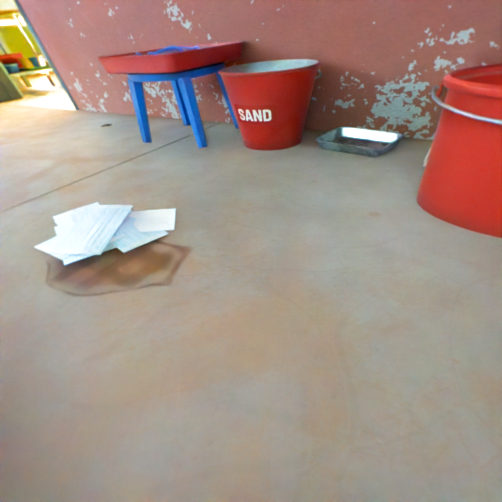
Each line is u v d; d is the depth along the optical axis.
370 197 0.628
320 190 0.672
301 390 0.315
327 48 0.831
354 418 0.289
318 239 0.526
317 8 0.776
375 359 0.336
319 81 0.906
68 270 0.516
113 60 0.841
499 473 0.246
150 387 0.333
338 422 0.287
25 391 0.342
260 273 0.468
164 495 0.254
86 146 1.112
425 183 0.544
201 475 0.263
